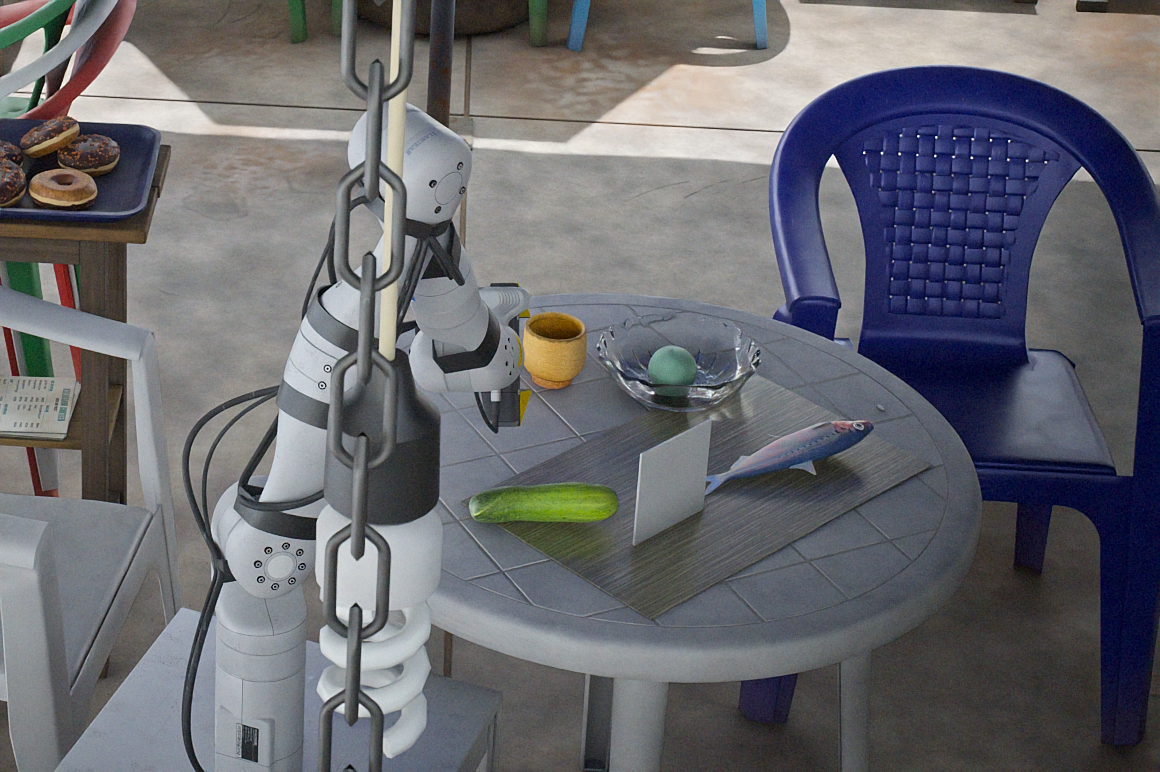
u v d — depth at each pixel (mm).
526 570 3099
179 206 5485
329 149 5741
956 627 4248
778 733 3998
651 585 3074
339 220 694
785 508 3224
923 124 4154
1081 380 4948
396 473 1025
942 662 4165
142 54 6163
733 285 5242
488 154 5738
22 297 3709
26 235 3775
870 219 4157
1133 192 4032
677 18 6430
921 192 4158
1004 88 4149
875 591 3079
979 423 3979
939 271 4166
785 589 3078
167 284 5189
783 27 6397
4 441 3970
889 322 4173
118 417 4138
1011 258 4153
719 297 5197
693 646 2979
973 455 3892
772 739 3985
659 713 3143
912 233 4163
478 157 5724
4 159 3845
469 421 3389
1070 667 4162
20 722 3287
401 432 1022
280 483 2718
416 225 2631
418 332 2904
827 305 3820
